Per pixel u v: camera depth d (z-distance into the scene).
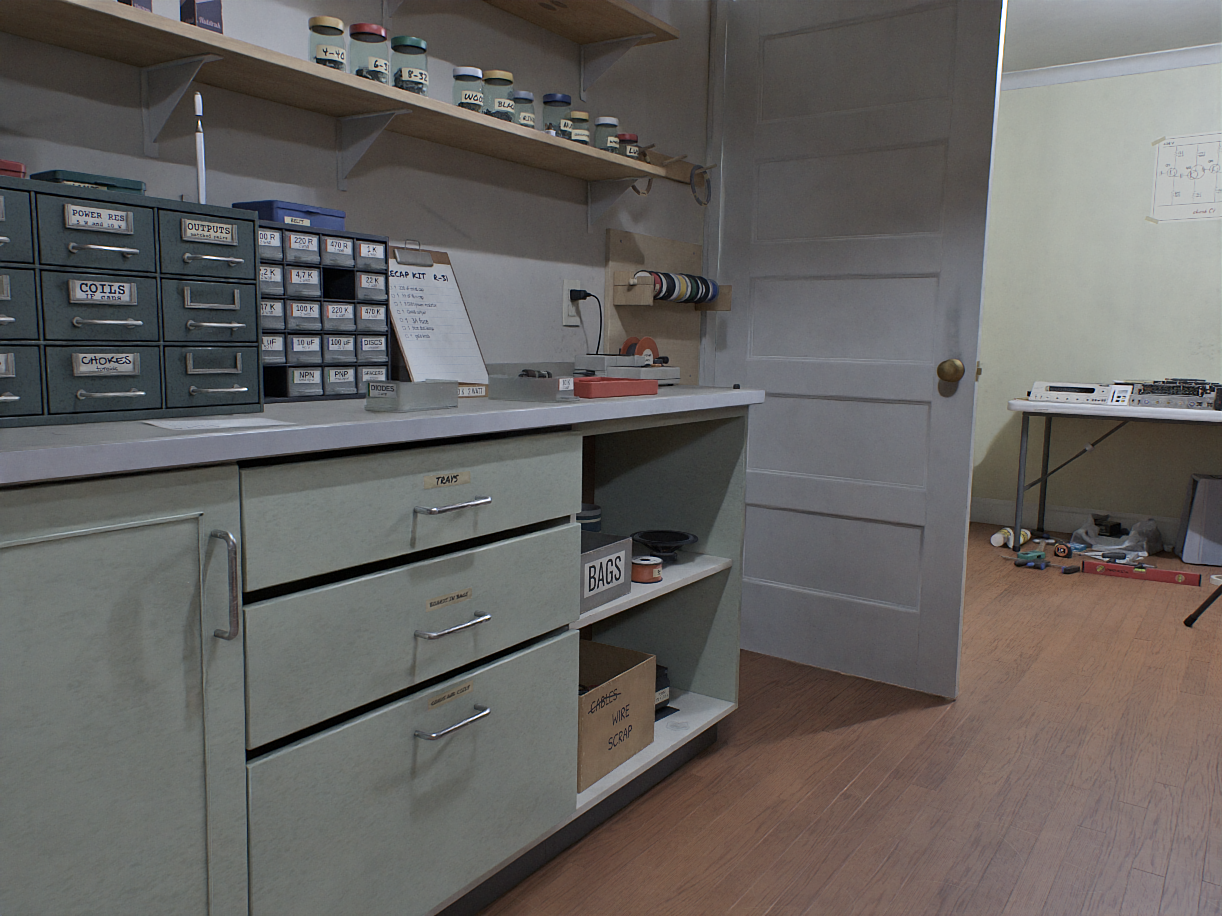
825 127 2.841
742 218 3.023
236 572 1.123
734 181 3.028
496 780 1.615
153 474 1.070
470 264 2.152
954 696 2.767
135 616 1.066
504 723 1.619
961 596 2.734
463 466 1.481
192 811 1.146
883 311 2.799
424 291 1.981
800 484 2.987
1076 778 2.312
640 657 2.164
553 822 1.763
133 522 1.053
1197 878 1.899
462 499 1.486
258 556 1.189
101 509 1.025
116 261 1.193
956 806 2.156
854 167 2.813
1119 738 2.552
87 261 1.164
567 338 2.472
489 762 1.595
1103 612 3.739
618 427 1.866
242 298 1.339
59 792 1.016
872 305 2.817
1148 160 4.941
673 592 2.480
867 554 2.893
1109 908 1.789
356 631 1.331
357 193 1.875
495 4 2.133
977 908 1.775
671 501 2.458
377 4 1.879
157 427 1.148
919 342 2.747
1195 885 1.875
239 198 1.666
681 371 2.934
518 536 1.630
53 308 1.137
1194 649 3.314
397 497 1.373
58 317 1.142
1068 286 5.191
